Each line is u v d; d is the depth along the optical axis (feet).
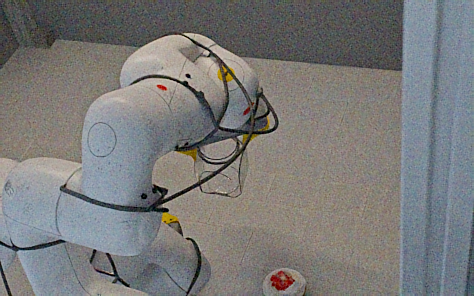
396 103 4.874
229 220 4.366
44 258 2.722
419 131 1.273
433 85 1.199
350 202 4.334
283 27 5.147
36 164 2.539
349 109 4.897
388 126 4.734
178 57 2.732
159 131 2.368
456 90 1.194
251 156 4.716
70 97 5.403
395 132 4.688
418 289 1.582
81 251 2.923
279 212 4.356
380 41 4.974
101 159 2.315
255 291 3.990
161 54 2.710
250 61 5.408
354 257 4.057
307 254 4.114
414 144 1.297
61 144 5.053
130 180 2.326
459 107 1.210
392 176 4.432
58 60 5.749
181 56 2.752
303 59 5.289
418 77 1.194
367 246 4.097
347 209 4.300
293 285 3.778
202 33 5.419
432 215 1.453
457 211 1.380
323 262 4.061
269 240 4.220
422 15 1.112
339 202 4.346
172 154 4.831
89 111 2.365
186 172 4.696
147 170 2.374
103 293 2.929
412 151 1.310
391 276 3.939
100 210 2.360
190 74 2.679
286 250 4.153
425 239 1.467
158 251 3.279
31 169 2.522
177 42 2.851
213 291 4.028
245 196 4.482
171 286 3.415
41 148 5.052
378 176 4.447
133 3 5.430
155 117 2.359
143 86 2.470
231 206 4.441
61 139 5.089
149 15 5.461
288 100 5.046
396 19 4.816
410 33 1.141
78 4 5.612
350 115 4.855
